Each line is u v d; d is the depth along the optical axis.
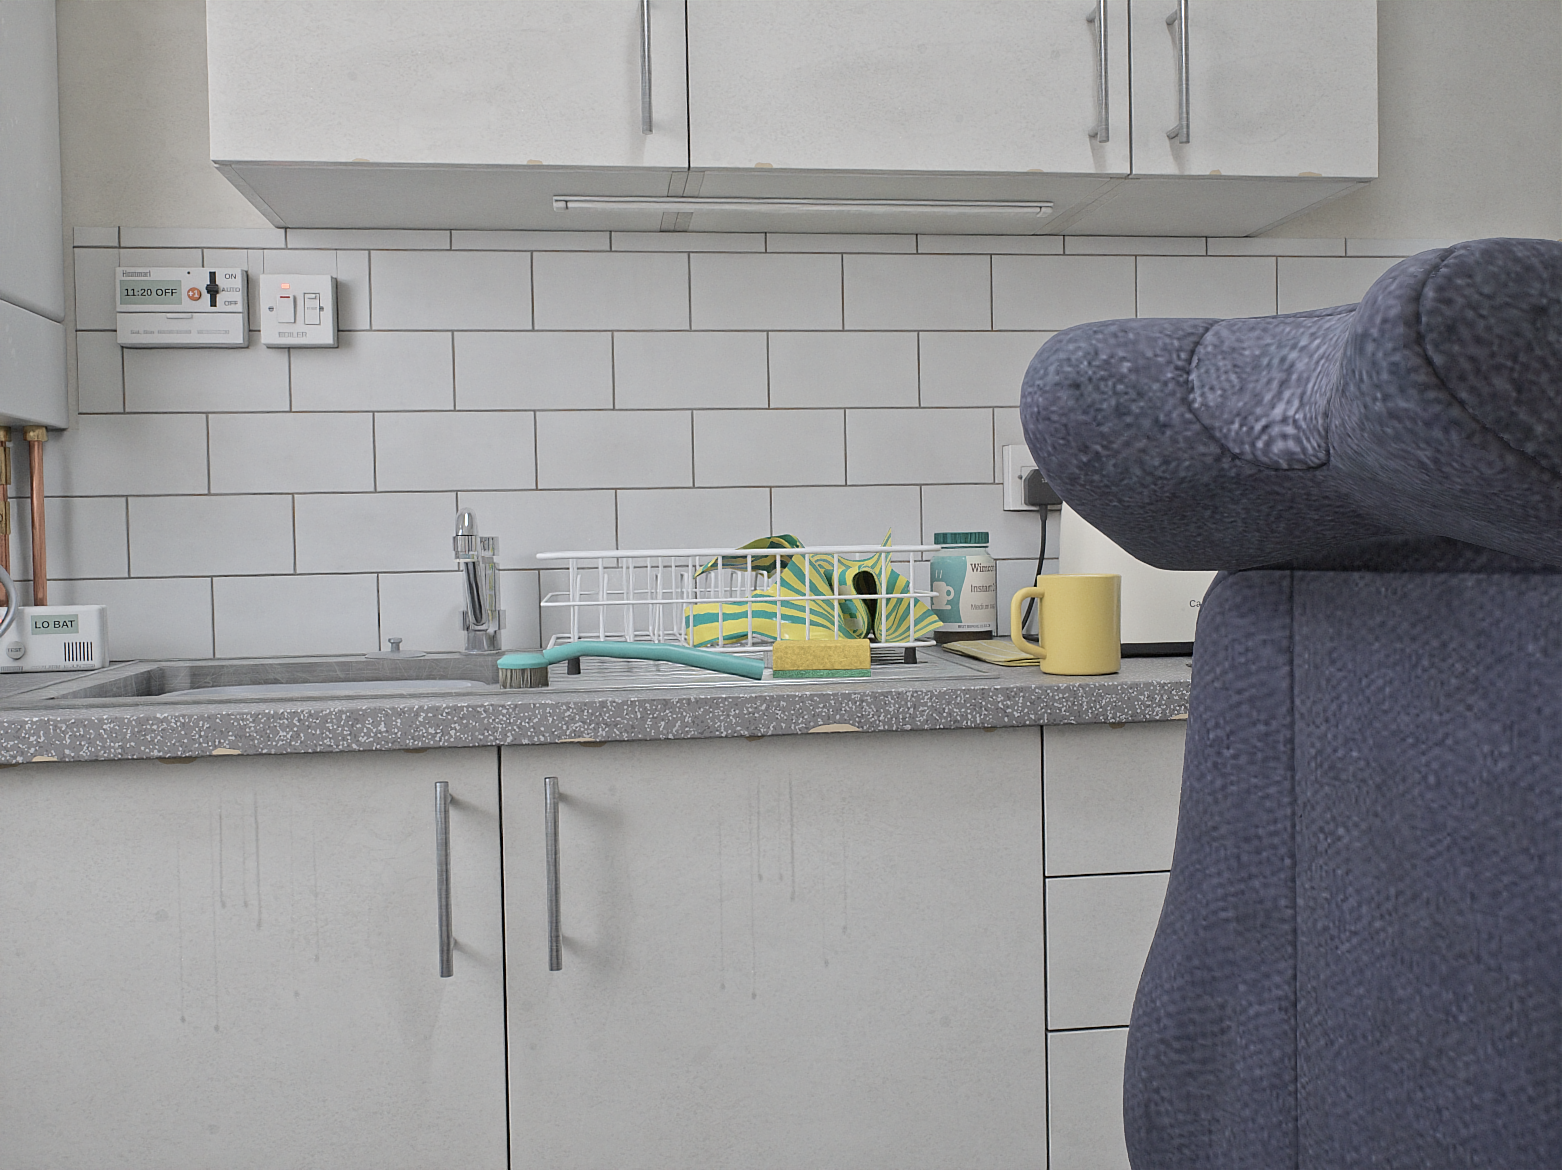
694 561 1.884
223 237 1.797
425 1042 1.276
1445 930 0.748
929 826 1.333
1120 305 1.953
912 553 1.491
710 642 1.524
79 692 1.424
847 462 1.908
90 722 1.205
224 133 1.495
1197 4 1.632
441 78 1.523
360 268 1.820
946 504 1.927
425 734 1.241
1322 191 1.719
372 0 1.512
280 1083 1.261
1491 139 2.026
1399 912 0.774
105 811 1.236
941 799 1.334
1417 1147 0.767
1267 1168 0.867
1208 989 0.892
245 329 1.790
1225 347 0.702
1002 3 1.602
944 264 1.919
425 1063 1.277
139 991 1.243
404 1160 1.276
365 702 1.268
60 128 1.774
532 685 1.335
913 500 1.921
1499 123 2.027
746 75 1.566
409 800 1.270
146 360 1.788
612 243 1.861
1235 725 0.867
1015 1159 1.351
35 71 1.691
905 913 1.332
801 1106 1.323
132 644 1.793
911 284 1.914
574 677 1.445
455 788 1.275
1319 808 0.824
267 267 1.805
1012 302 1.933
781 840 1.315
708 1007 1.309
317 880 1.261
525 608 1.856
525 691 1.317
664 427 1.875
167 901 1.245
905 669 1.450
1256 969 0.866
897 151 1.590
